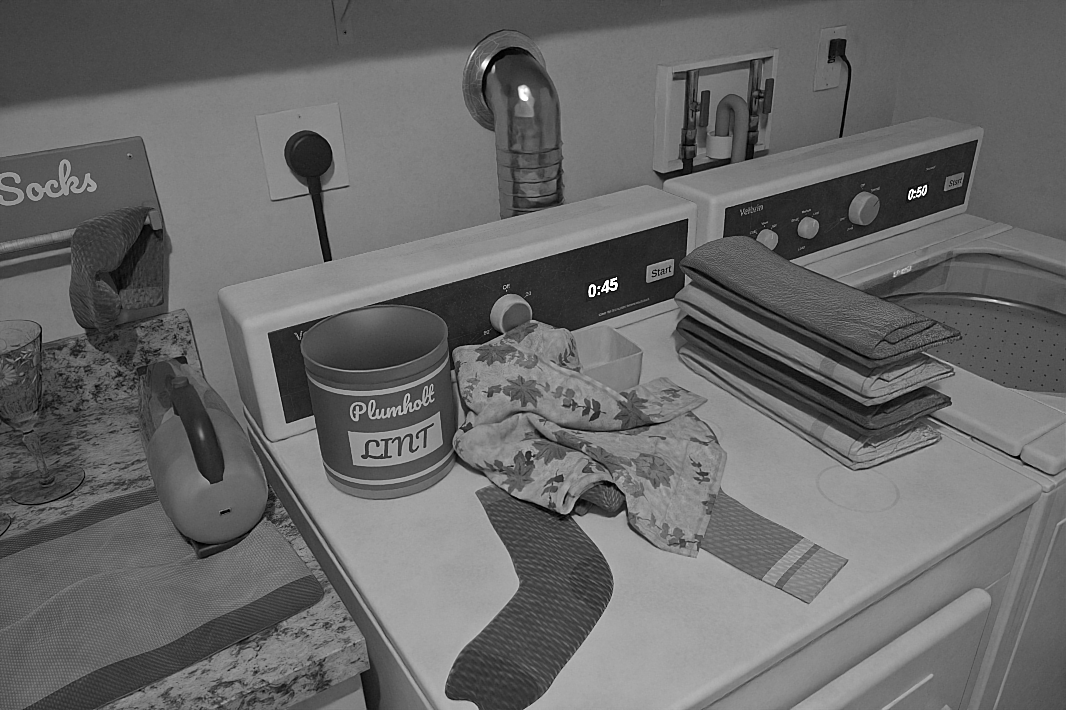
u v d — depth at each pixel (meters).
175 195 1.104
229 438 0.878
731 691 0.742
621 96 1.421
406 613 0.794
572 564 0.836
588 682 0.718
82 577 0.849
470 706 0.701
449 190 1.317
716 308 1.077
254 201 1.162
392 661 0.802
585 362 1.175
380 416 0.888
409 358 1.025
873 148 1.487
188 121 1.077
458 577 0.833
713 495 0.915
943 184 1.585
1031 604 1.076
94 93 1.009
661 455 0.945
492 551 0.864
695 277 1.099
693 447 0.972
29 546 0.890
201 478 0.825
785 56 1.585
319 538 0.939
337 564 0.900
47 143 1.004
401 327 1.006
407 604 0.804
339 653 0.761
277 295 1.020
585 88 1.376
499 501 0.926
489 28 1.246
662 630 0.766
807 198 1.393
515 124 1.230
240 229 1.167
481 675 0.723
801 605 0.786
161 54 1.031
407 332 1.007
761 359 1.056
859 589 0.802
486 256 1.110
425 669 0.736
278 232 1.197
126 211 1.032
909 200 1.547
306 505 0.948
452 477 0.976
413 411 0.901
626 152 1.474
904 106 1.793
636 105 1.445
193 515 0.829
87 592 0.796
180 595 0.806
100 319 1.007
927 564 0.844
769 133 1.601
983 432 1.020
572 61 1.343
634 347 1.120
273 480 1.086
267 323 0.975
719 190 1.312
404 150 1.250
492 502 0.926
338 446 0.920
